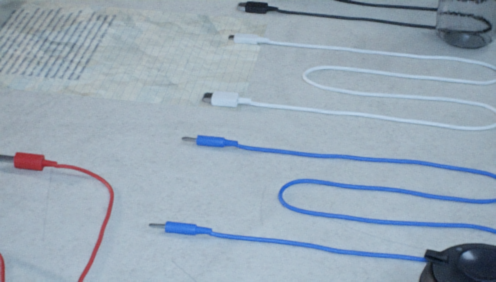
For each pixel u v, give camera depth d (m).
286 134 1.076
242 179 1.006
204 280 0.881
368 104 1.132
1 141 1.046
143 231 0.934
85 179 0.997
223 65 1.192
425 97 1.143
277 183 1.003
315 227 0.947
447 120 1.110
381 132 1.085
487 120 1.113
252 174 1.014
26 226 0.933
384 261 0.910
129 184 0.993
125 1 1.324
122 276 0.881
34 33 1.243
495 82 1.181
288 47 1.235
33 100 1.115
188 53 1.213
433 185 1.009
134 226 0.939
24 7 1.301
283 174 1.016
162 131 1.072
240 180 1.005
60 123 1.078
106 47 1.219
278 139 1.067
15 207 0.956
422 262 0.910
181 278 0.882
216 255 0.909
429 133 1.087
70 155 1.030
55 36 1.238
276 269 0.896
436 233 0.945
